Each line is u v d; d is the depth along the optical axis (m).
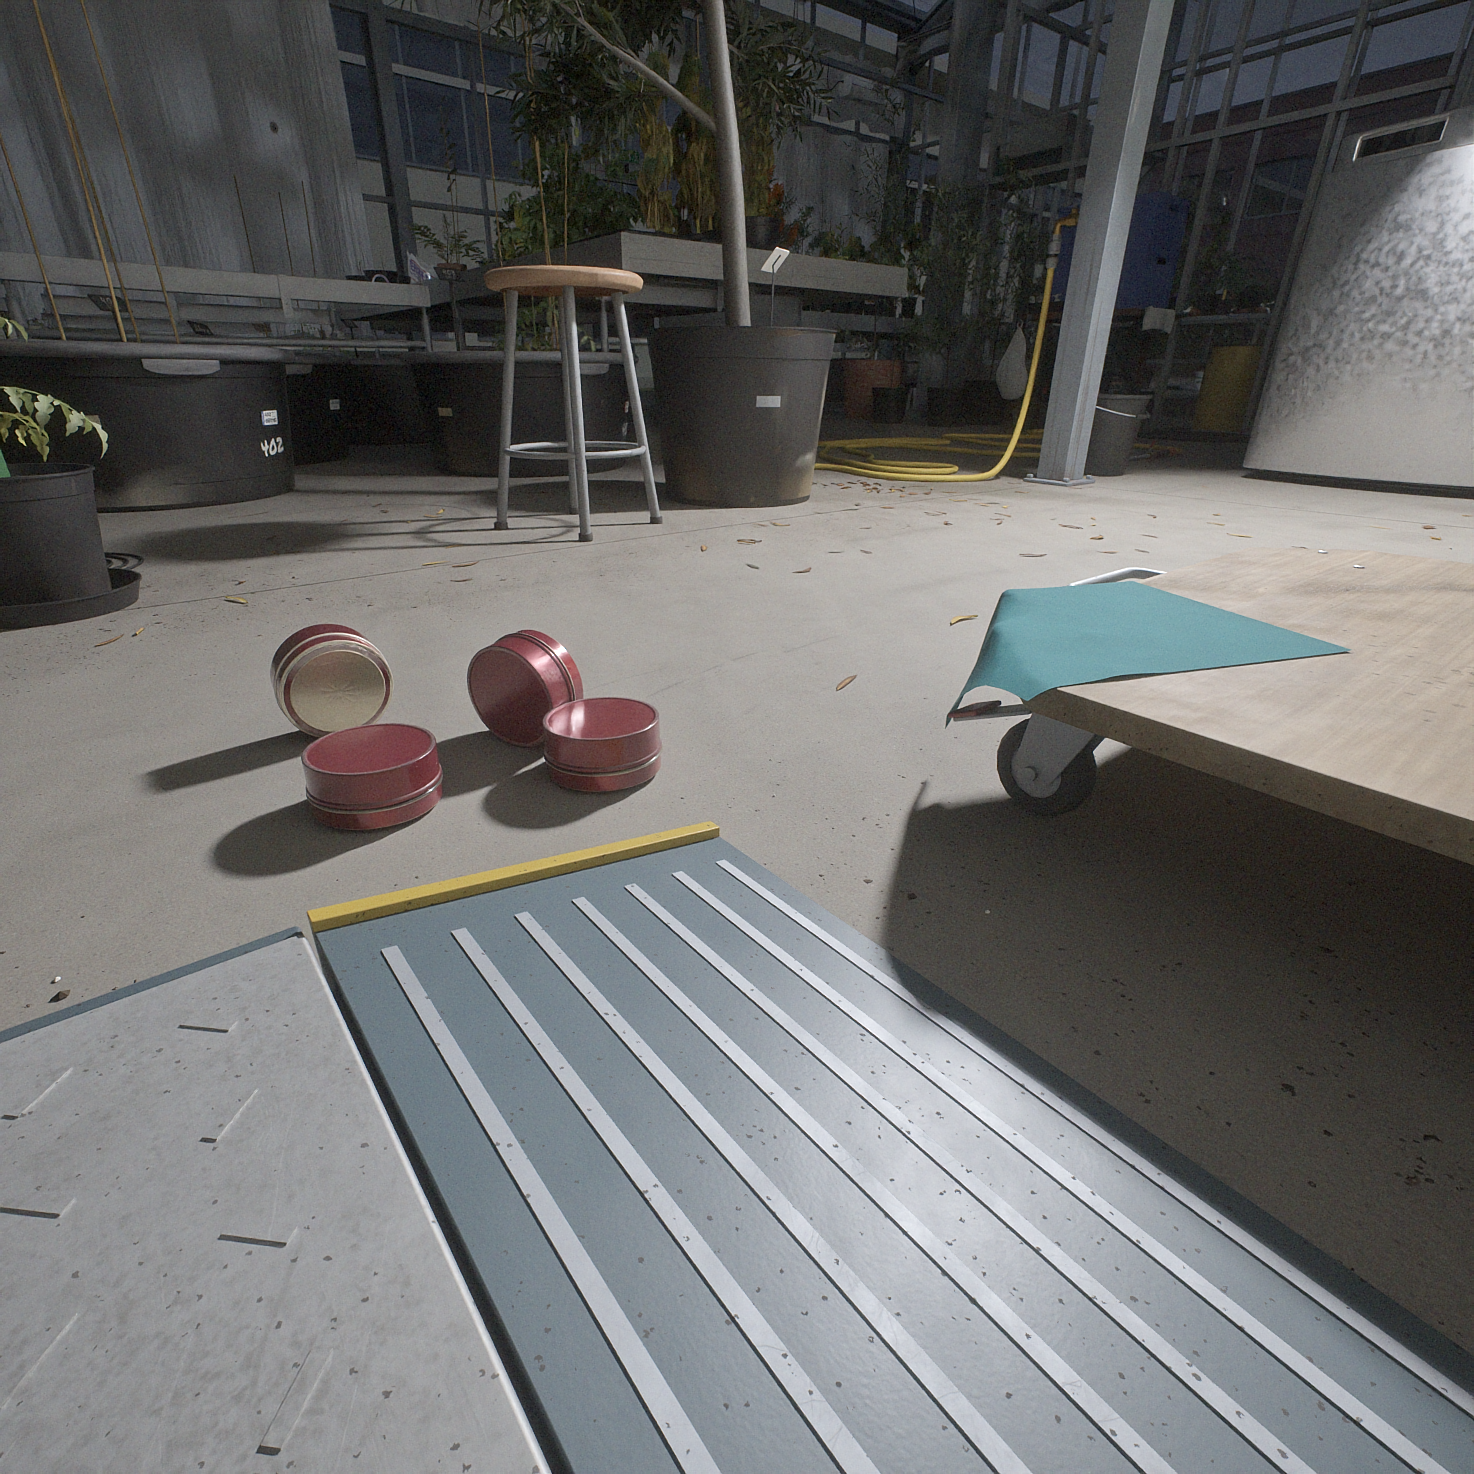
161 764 0.696
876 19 8.328
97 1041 0.343
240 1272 0.255
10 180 4.838
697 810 0.629
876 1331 0.255
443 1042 0.351
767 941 0.462
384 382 3.630
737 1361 0.241
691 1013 0.392
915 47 8.276
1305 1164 0.346
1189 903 0.519
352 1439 0.215
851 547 1.577
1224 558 0.850
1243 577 0.769
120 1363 0.232
